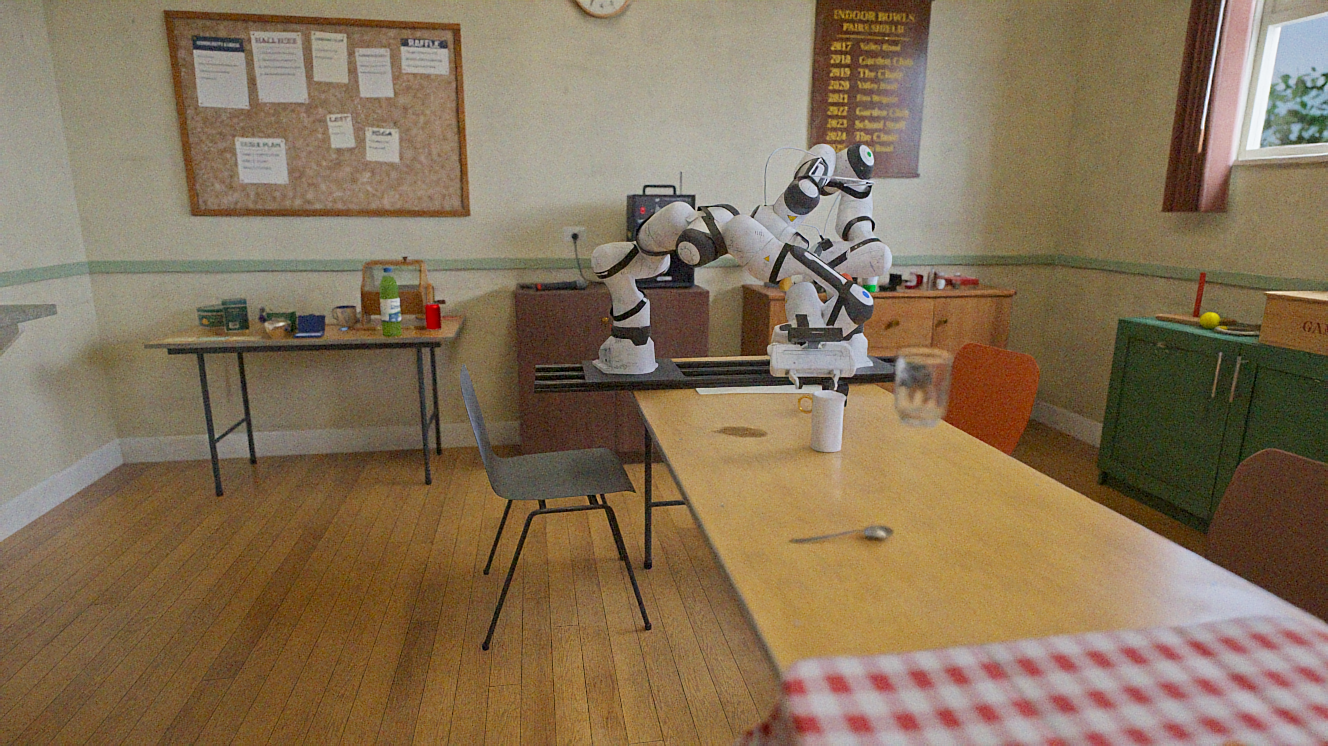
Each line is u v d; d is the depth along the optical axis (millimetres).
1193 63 3136
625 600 2381
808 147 3837
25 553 2674
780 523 1265
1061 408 4202
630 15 3544
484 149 3569
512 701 1897
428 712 1854
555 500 3175
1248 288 3081
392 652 2100
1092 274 3937
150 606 2330
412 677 1990
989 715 782
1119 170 3733
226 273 3498
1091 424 3959
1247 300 3087
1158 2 3470
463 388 2075
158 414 3588
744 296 3899
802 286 1845
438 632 2198
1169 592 1047
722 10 3611
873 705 787
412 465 3586
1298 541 1445
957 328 3681
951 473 1505
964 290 3669
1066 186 4106
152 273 3443
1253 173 3043
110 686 1946
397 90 3432
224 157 3373
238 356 3462
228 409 3639
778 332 1762
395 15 3373
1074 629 954
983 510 1324
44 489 3021
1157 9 3477
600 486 2167
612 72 3589
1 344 2479
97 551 2692
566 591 2434
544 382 2117
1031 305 4268
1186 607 1008
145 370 3533
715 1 3596
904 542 1197
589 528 2904
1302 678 847
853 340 2289
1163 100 3461
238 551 2698
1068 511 1321
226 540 2785
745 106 3734
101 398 3465
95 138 3281
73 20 3168
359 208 3520
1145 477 3098
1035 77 3961
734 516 1293
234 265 3479
